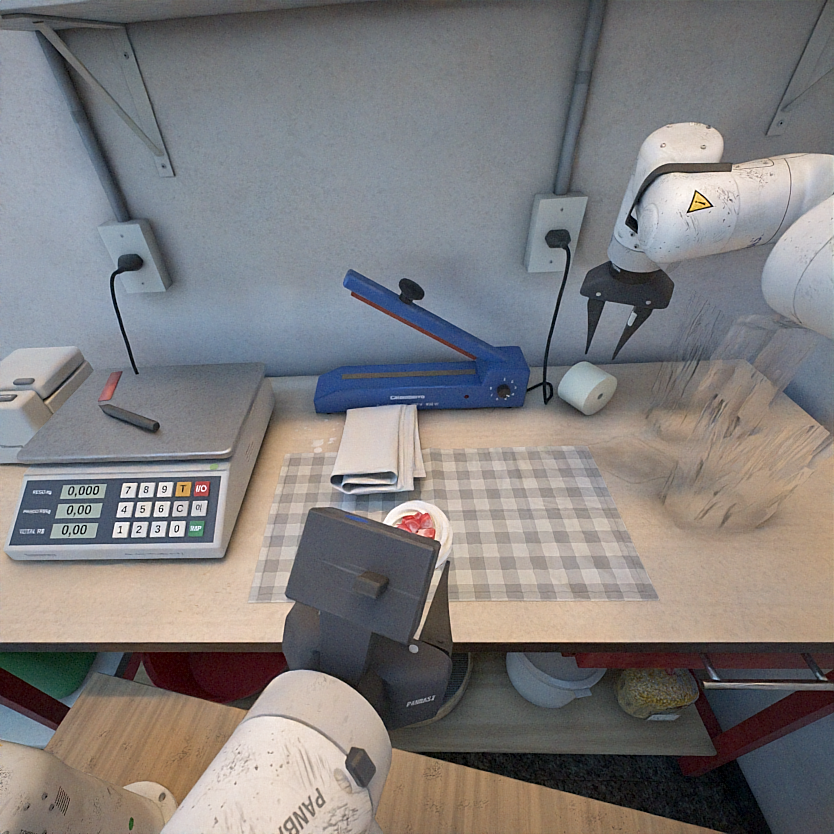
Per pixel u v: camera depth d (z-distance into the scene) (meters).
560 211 0.699
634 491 0.651
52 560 0.623
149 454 0.611
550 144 0.668
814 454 0.683
